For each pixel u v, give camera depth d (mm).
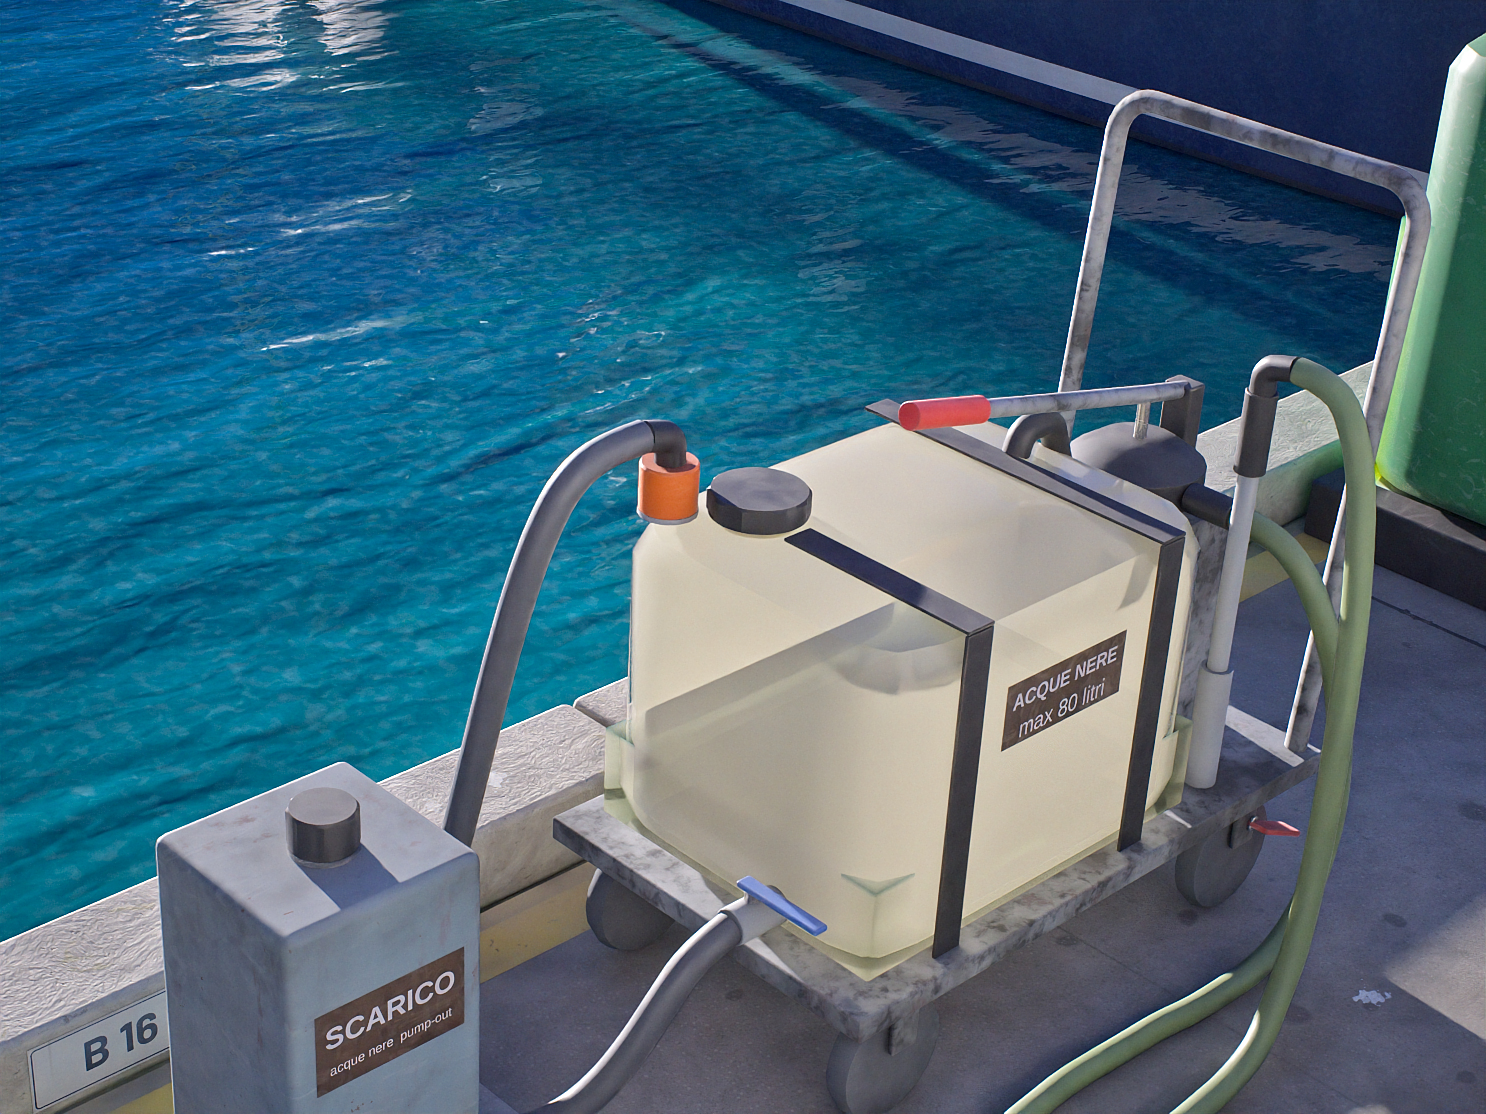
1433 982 3061
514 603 2638
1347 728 2799
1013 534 2739
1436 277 3863
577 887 3143
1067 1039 2926
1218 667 2978
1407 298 2897
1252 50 8503
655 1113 2773
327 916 2227
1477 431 3885
